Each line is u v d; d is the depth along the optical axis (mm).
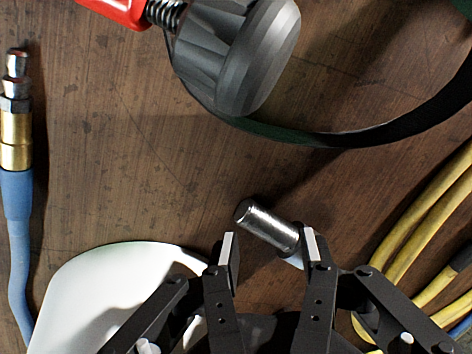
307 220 240
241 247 245
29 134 159
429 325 109
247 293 279
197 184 206
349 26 165
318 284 140
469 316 392
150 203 208
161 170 196
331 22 163
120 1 82
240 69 73
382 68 182
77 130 173
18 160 159
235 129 189
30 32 142
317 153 208
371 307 143
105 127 175
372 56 177
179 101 174
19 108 148
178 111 177
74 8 140
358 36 169
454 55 184
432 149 223
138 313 136
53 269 227
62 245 216
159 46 156
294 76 176
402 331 112
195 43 75
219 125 186
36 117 165
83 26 145
